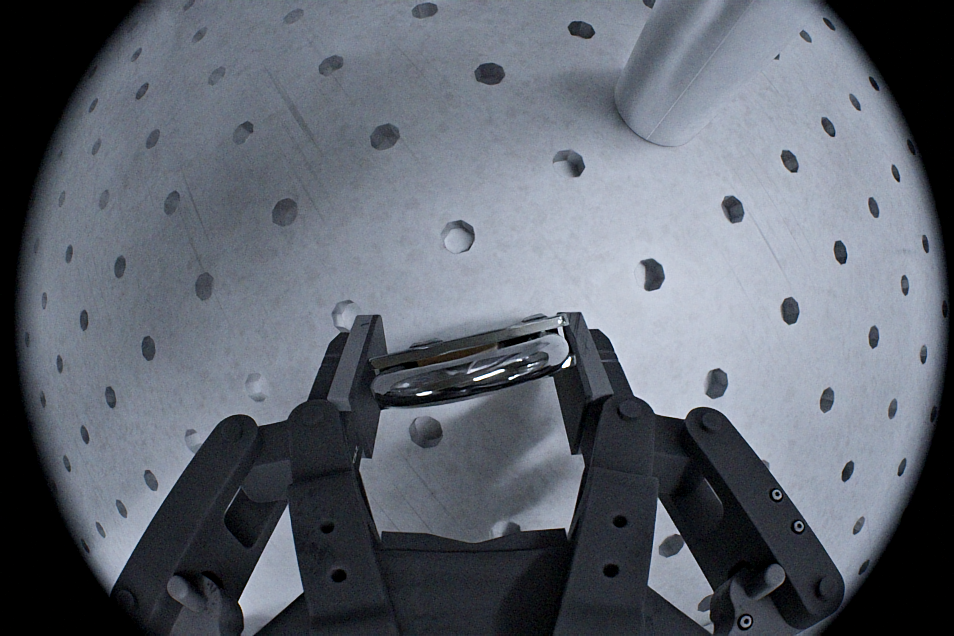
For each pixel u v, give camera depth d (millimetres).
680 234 148
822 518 141
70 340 158
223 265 154
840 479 141
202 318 154
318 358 152
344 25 156
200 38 167
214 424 153
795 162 149
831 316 144
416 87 153
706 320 147
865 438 141
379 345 117
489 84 164
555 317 98
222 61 158
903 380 141
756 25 65
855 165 145
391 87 154
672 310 148
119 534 155
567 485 147
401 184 152
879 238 144
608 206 149
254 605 150
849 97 150
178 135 158
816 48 147
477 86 152
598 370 97
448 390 66
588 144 150
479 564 57
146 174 158
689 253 148
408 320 151
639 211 149
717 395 149
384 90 154
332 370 102
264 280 153
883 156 144
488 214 151
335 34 156
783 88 148
